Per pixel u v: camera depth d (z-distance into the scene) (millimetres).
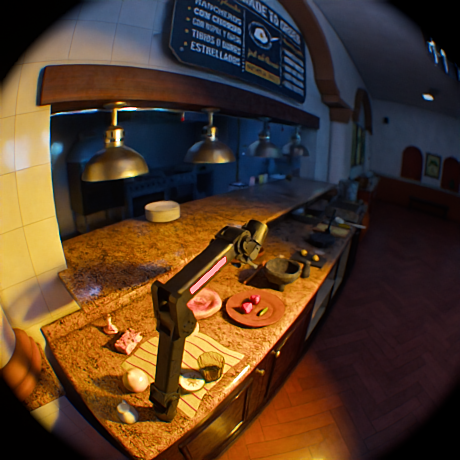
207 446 840
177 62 1011
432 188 6236
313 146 2853
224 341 926
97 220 4211
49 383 543
